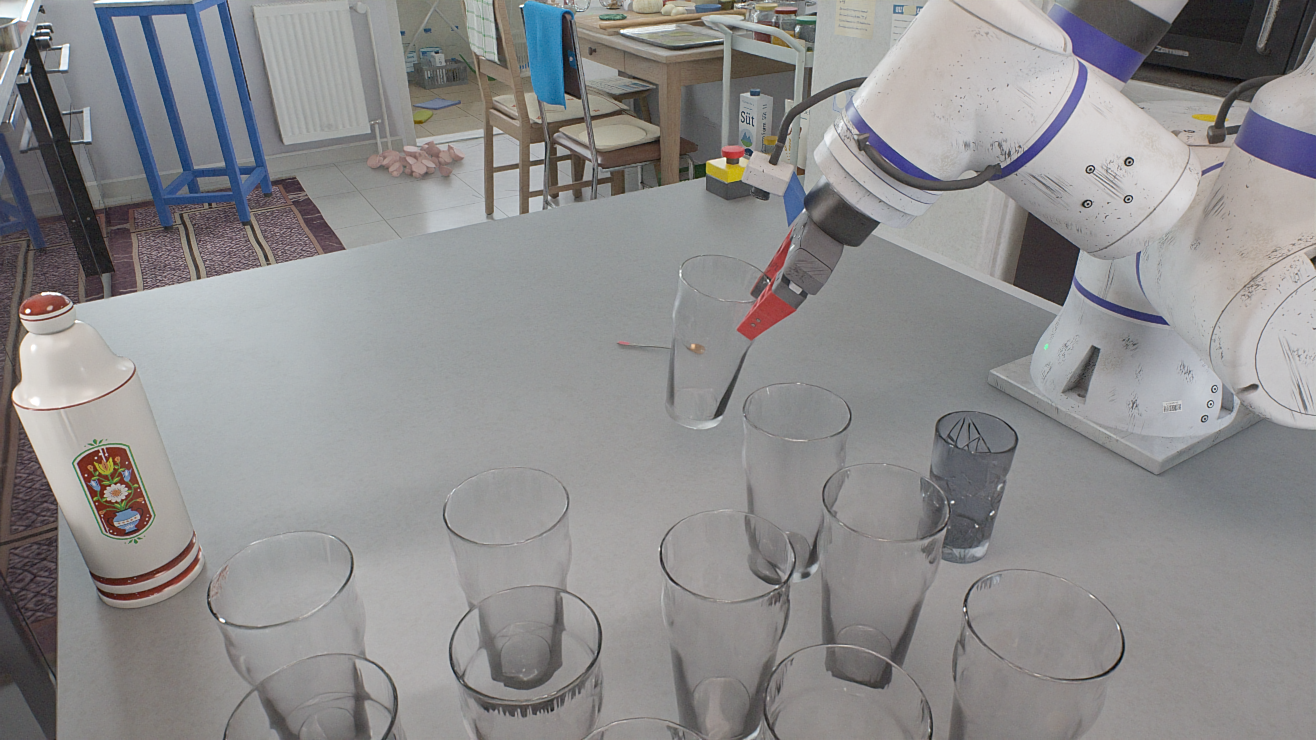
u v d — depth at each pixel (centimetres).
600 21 309.2
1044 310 113.0
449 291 120.9
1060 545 74.0
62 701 61.4
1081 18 68.5
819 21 209.3
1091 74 59.9
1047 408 91.0
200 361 104.5
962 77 57.8
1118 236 62.6
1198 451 84.8
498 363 103.0
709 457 85.9
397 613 68.3
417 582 71.3
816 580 70.8
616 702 60.7
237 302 118.9
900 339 106.7
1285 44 138.8
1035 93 58.1
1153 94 148.5
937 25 58.2
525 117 310.8
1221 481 81.2
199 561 72.7
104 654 65.1
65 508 64.6
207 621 67.9
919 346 105.0
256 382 99.9
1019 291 118.8
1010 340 106.0
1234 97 70.3
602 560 73.3
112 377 62.4
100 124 375.1
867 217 66.8
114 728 59.4
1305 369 61.0
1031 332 107.7
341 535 76.5
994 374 96.0
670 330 109.7
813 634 65.8
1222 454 84.9
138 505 65.7
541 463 85.4
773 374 99.7
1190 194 60.8
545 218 145.8
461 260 130.6
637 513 78.6
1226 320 61.5
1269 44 140.7
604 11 344.0
